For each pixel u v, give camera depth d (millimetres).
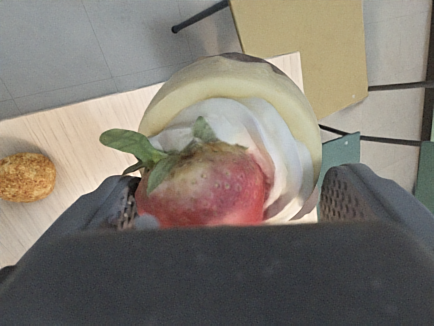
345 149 851
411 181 1909
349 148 858
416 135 1764
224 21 1000
